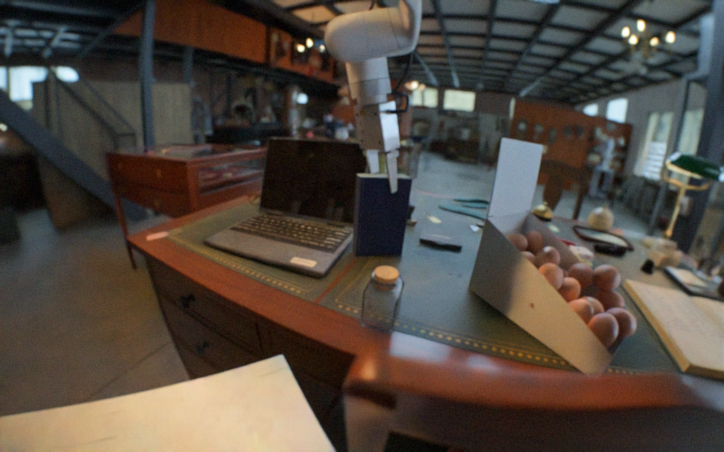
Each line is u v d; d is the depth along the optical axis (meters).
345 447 0.764
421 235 0.677
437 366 0.138
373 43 0.338
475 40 5.243
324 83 8.468
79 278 1.367
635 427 0.086
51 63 2.631
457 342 0.347
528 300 0.361
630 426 0.087
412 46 0.347
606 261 0.604
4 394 0.505
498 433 0.122
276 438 0.202
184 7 3.198
